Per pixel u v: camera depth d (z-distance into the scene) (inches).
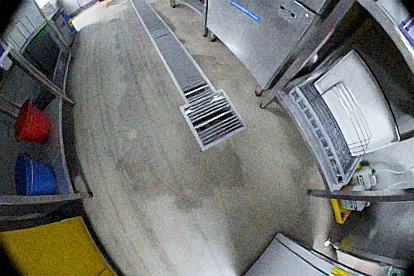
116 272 20.53
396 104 12.83
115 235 25.03
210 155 32.36
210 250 26.75
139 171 29.94
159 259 24.84
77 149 29.09
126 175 29.35
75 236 16.17
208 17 31.80
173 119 33.69
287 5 12.59
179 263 25.09
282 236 25.86
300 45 16.98
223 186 30.89
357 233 20.38
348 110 23.41
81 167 28.11
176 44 40.42
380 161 22.39
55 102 23.78
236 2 20.15
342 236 28.60
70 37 36.52
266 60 24.81
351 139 25.13
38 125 16.99
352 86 19.82
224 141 33.44
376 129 17.18
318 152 25.10
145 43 39.91
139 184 29.21
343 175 20.59
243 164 32.49
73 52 38.16
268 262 22.50
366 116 19.04
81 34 42.05
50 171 18.04
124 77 35.70
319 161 24.62
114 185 28.37
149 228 26.83
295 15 12.87
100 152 29.85
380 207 18.92
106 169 29.04
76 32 42.26
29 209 11.79
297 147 34.87
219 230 28.25
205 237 27.56
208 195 30.12
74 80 34.33
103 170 28.87
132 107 33.56
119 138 31.28
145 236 26.15
